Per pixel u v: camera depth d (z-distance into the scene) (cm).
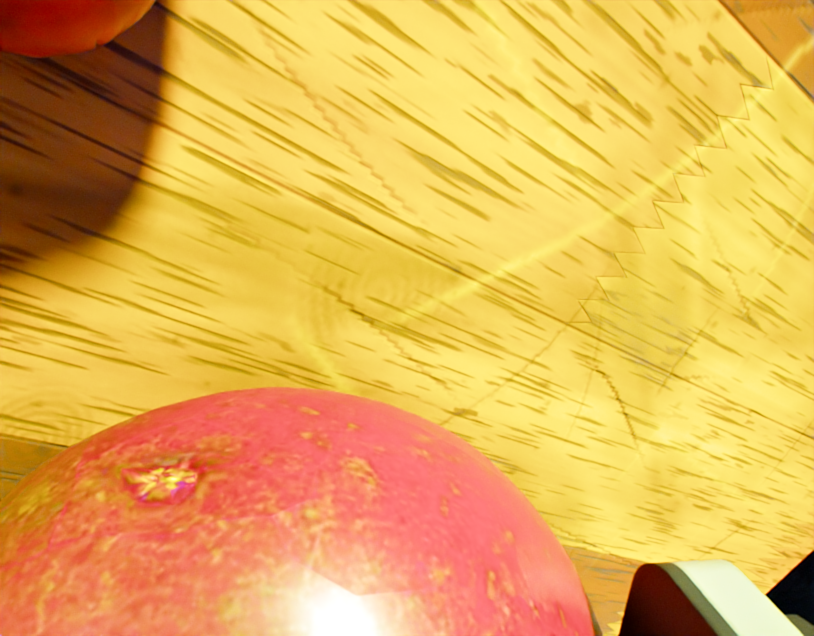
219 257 8.8
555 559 7.3
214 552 5.7
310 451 6.5
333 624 5.5
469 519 6.5
